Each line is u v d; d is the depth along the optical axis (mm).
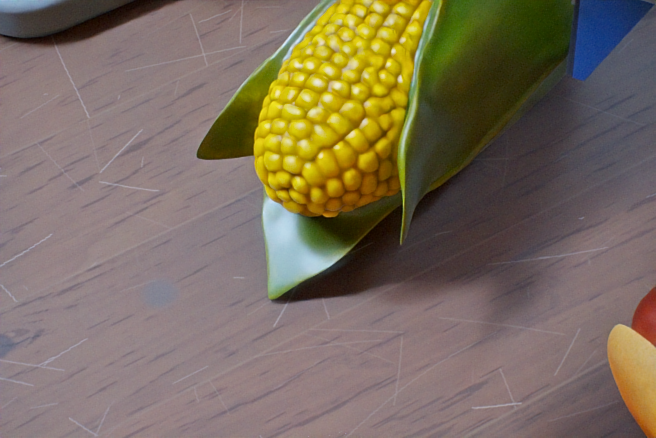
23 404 417
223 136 432
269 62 426
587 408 412
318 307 432
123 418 414
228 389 418
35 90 479
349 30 415
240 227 448
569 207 449
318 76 411
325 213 420
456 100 415
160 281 438
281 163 410
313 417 412
